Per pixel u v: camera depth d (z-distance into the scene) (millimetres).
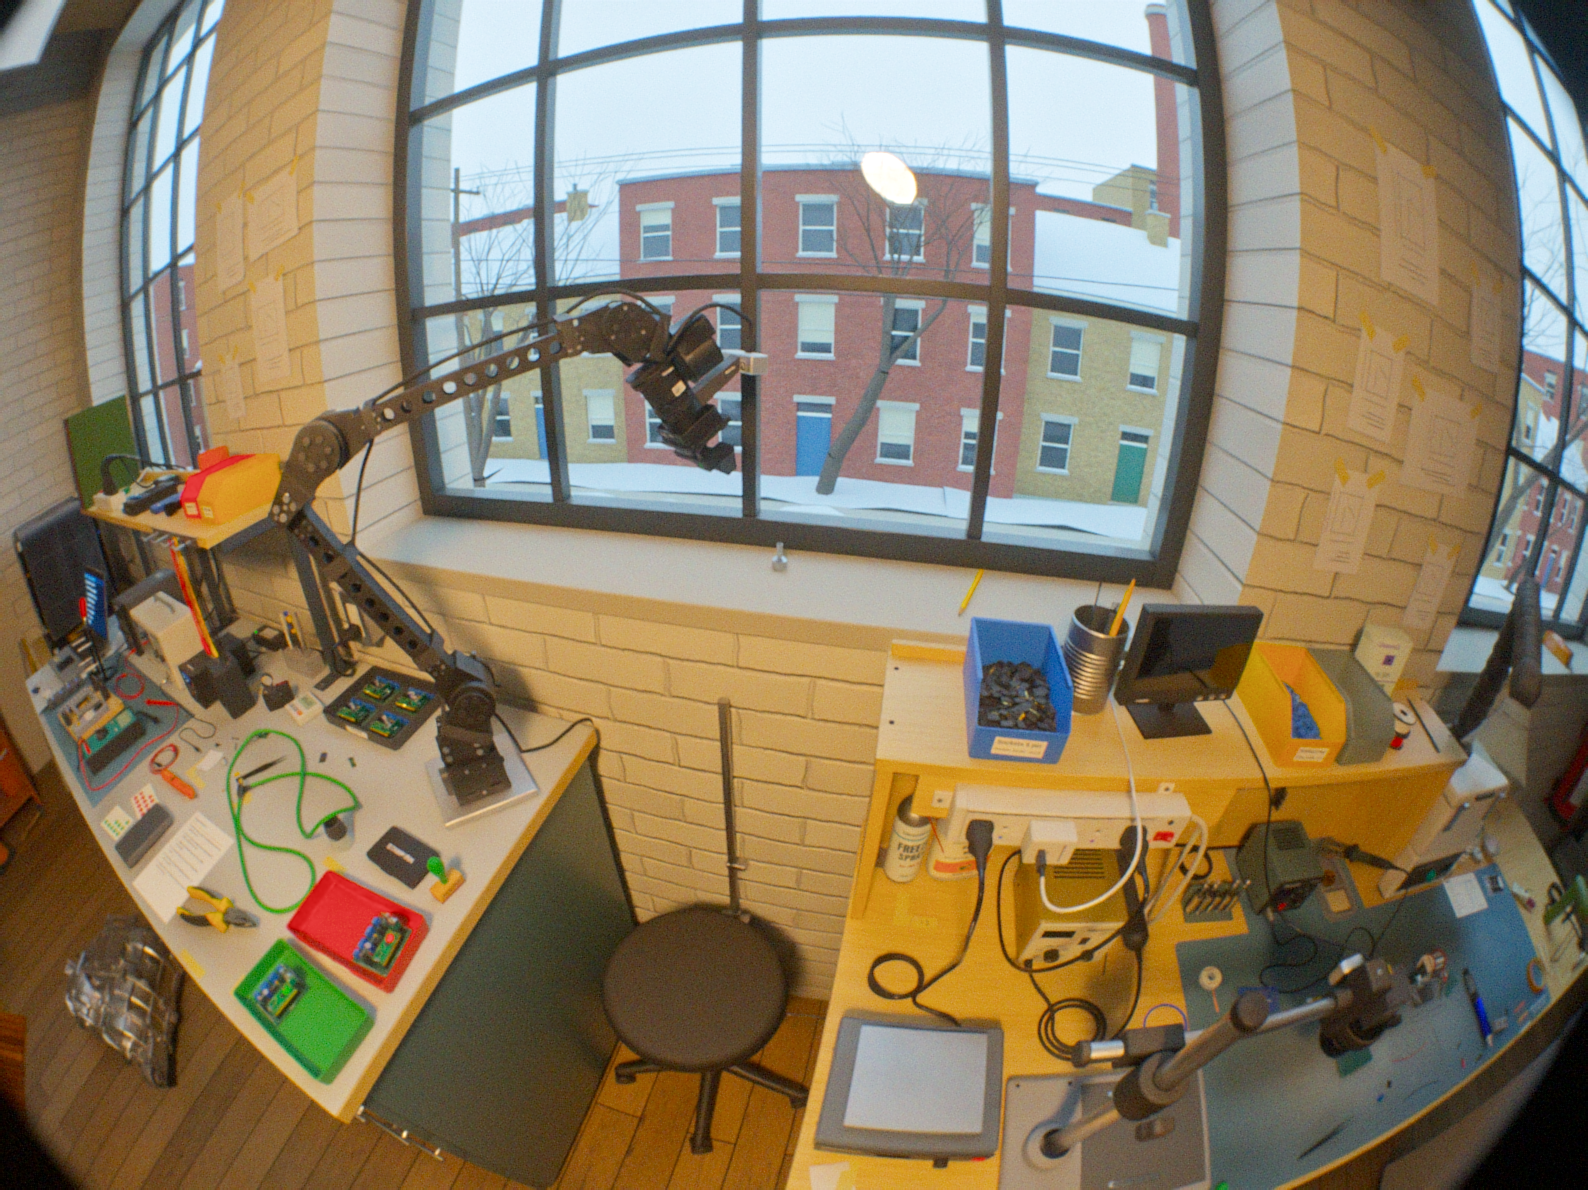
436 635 721
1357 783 641
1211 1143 307
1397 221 353
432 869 601
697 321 696
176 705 835
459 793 745
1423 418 443
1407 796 505
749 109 725
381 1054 405
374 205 843
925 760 581
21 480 977
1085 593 862
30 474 1029
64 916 703
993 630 690
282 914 521
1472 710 443
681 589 875
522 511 1100
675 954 894
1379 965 237
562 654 941
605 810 1094
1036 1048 517
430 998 521
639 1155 852
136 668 920
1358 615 586
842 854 992
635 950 895
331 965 481
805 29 649
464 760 760
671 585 886
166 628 851
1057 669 620
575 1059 884
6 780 852
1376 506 522
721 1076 1068
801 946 1163
